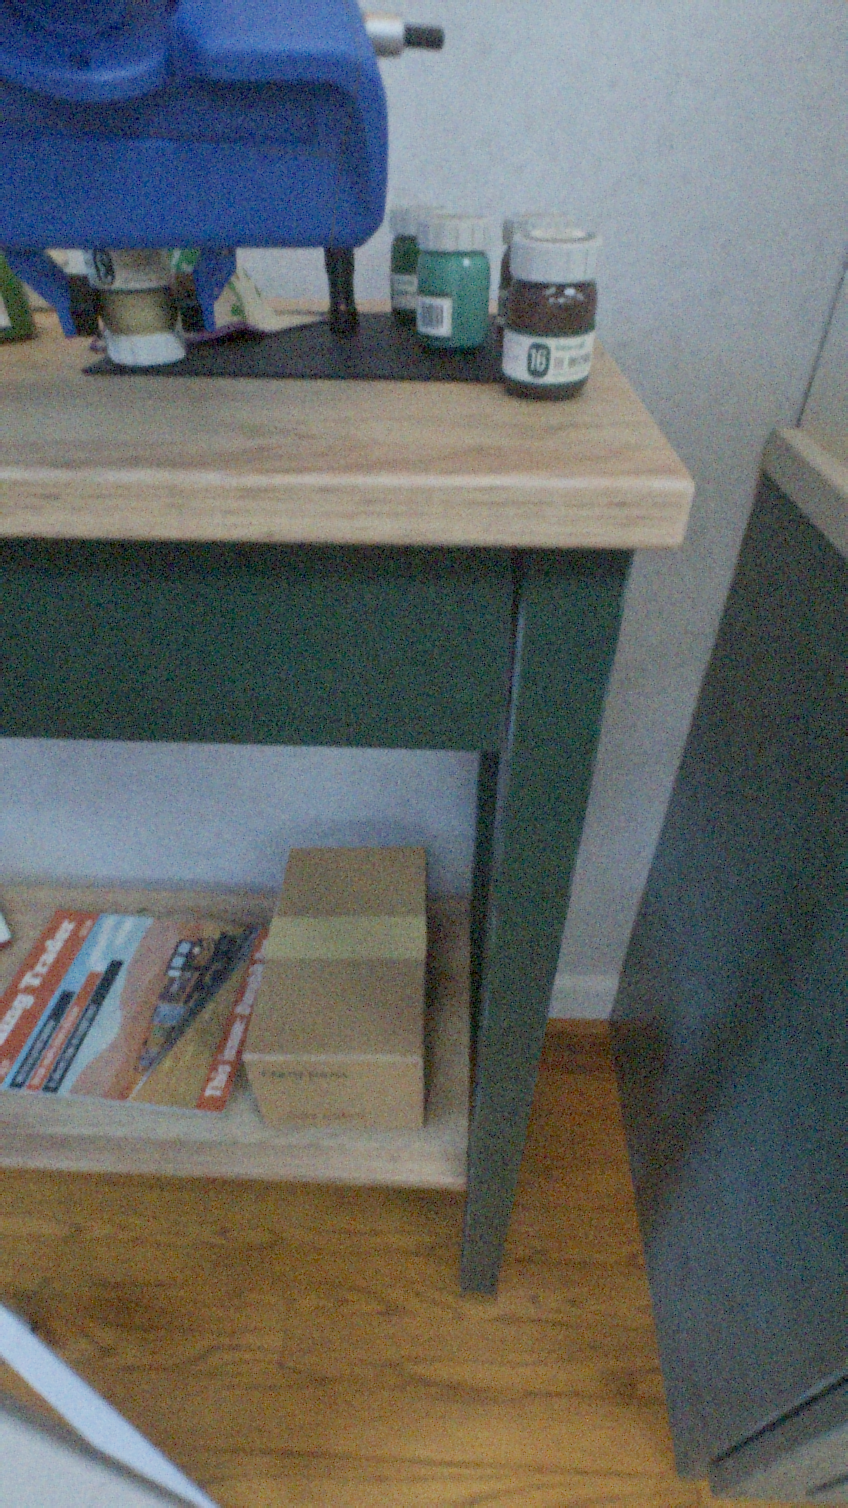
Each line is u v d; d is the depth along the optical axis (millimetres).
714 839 650
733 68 434
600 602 271
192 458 237
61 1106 692
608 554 259
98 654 299
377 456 239
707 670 699
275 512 234
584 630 279
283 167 260
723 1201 605
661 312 514
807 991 473
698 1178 666
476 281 336
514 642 291
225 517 236
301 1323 791
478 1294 811
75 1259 836
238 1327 788
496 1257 734
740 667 602
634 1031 911
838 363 489
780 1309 498
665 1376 745
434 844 868
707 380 540
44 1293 811
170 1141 668
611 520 231
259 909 873
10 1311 732
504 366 294
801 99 441
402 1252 842
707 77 437
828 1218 439
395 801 826
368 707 310
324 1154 659
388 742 322
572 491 226
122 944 827
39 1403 740
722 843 631
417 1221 866
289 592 277
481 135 458
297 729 319
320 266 506
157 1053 726
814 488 475
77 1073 710
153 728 323
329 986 645
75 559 273
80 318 305
